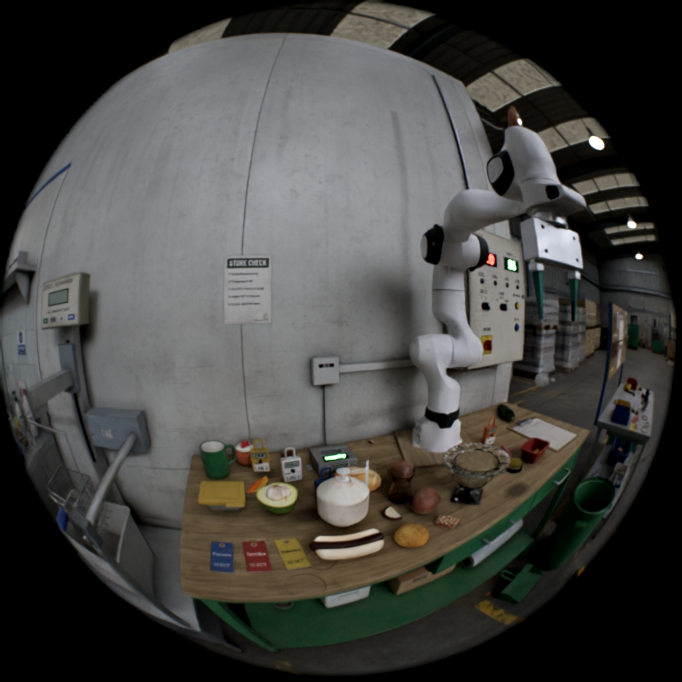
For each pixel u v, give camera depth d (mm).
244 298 840
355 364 970
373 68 873
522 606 354
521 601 416
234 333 843
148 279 724
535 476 593
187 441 813
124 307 701
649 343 5779
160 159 662
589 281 9440
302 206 870
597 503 624
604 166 2451
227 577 327
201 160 724
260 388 887
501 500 539
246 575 346
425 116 998
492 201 537
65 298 472
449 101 1048
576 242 286
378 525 536
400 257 1009
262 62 689
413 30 1393
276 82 746
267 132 786
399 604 653
